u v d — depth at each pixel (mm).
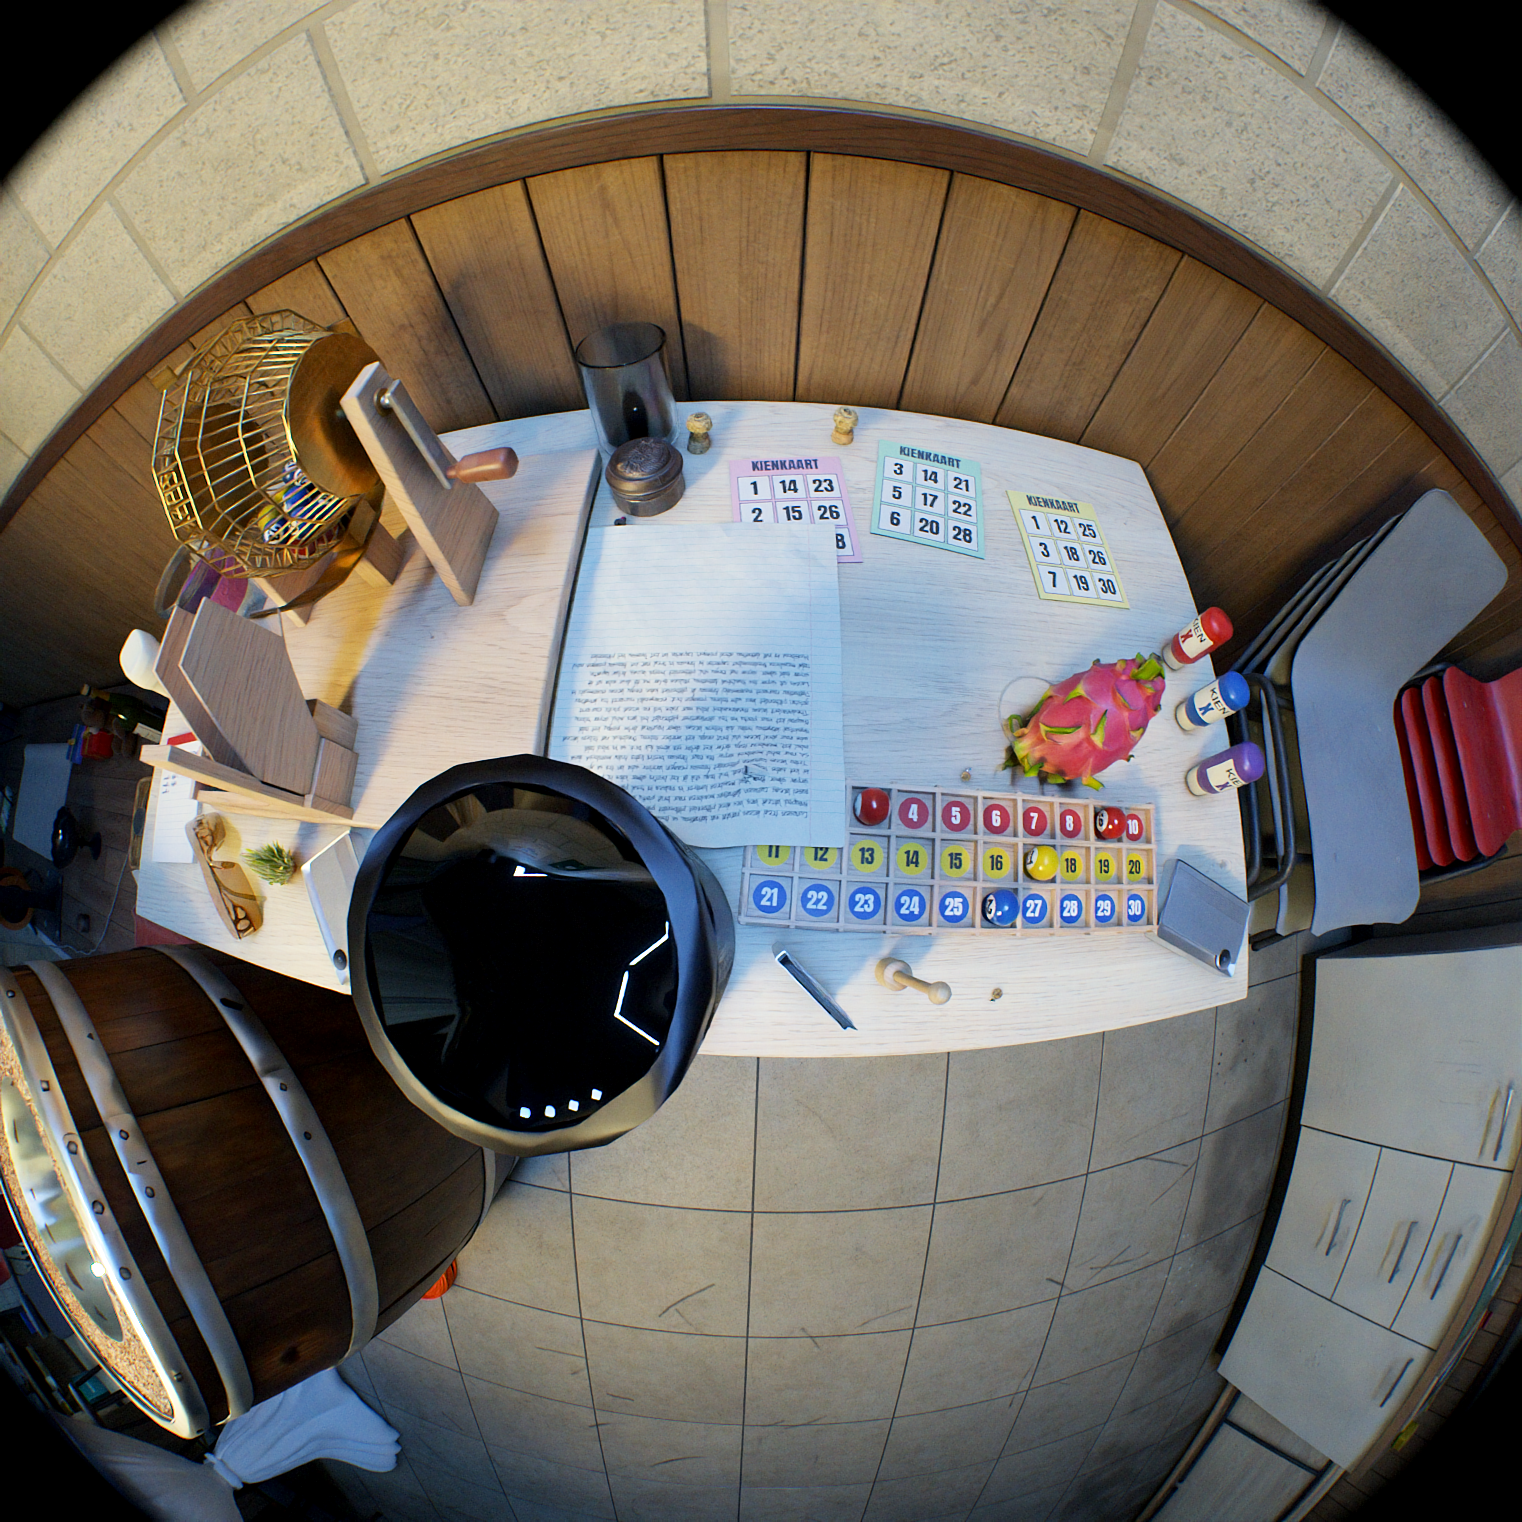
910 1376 754
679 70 154
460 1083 160
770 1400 743
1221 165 119
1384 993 629
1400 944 692
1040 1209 881
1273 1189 798
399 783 356
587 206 268
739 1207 912
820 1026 339
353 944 170
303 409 192
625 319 393
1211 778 340
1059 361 391
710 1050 335
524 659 379
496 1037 169
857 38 122
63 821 771
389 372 400
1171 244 214
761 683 398
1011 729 377
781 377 468
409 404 240
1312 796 456
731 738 385
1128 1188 874
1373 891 421
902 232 292
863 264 330
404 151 169
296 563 274
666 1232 893
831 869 353
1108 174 182
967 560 428
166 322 193
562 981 178
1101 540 437
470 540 374
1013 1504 484
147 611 715
